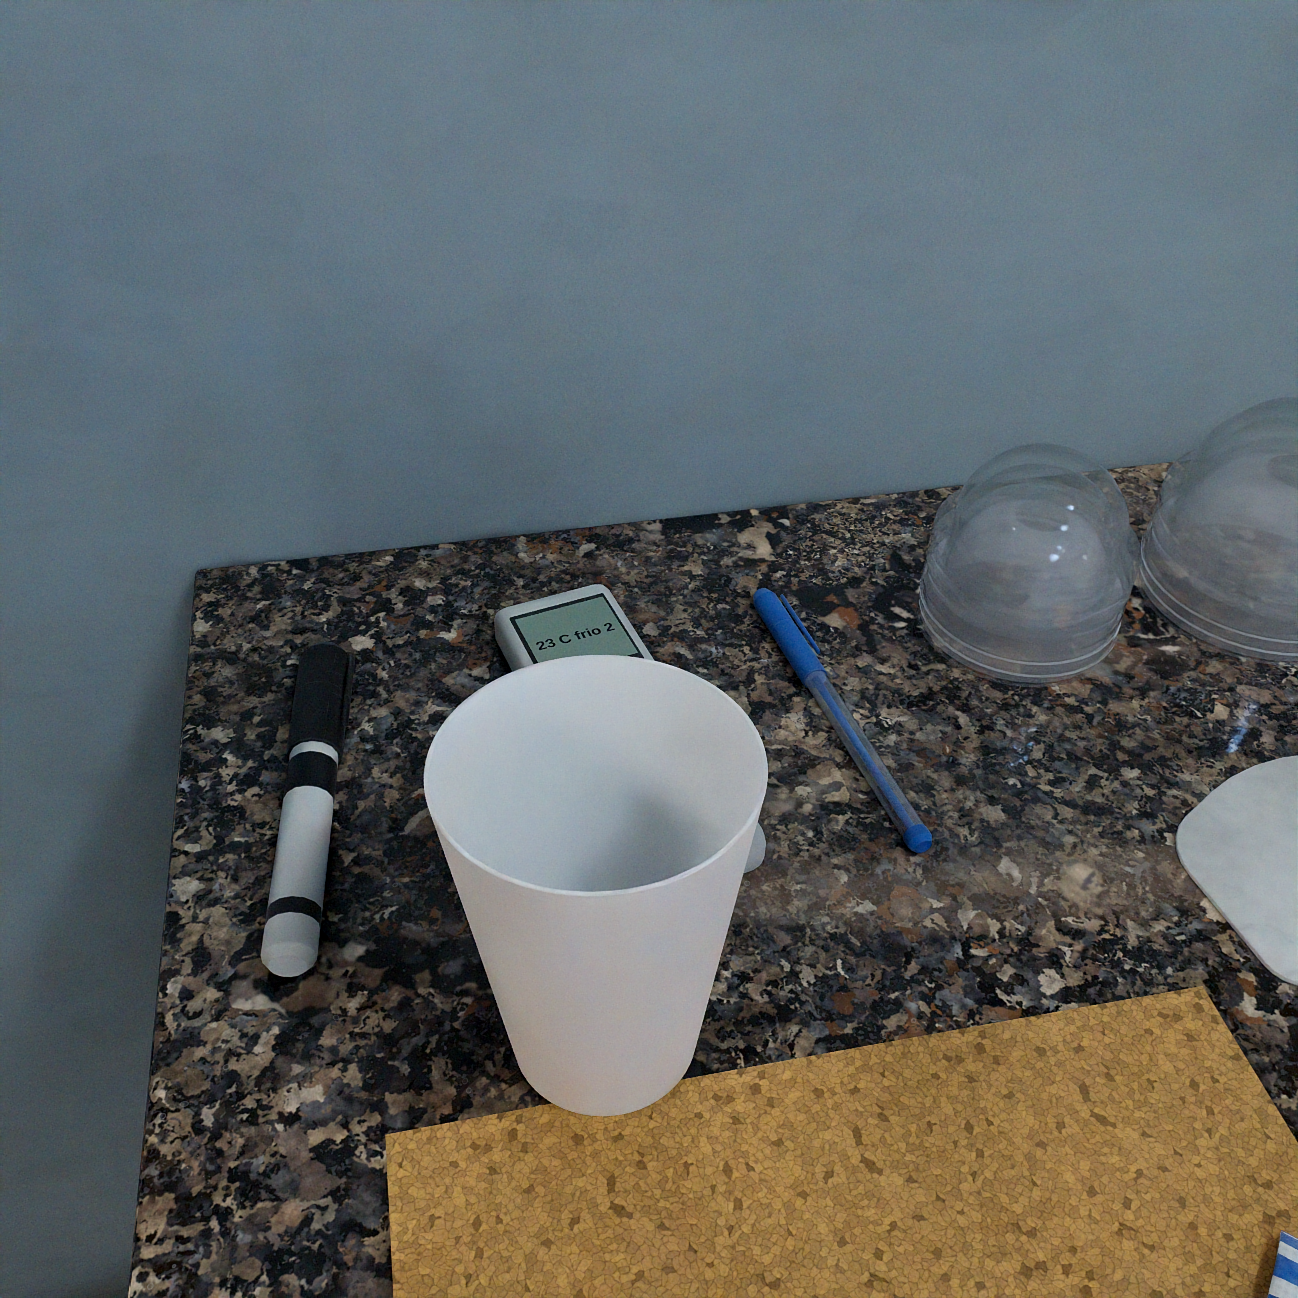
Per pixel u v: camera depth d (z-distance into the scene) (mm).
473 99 451
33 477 513
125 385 495
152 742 618
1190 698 504
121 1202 889
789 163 490
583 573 556
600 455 561
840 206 506
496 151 465
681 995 333
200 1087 377
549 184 477
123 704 599
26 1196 859
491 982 345
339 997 399
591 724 362
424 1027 392
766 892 432
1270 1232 349
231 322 487
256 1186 356
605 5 440
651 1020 333
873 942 418
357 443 533
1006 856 445
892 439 588
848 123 485
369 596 542
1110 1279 339
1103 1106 374
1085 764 477
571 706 358
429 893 429
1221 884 435
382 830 449
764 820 455
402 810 455
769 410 563
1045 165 513
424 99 448
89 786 629
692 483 581
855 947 416
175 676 594
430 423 533
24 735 599
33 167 438
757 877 436
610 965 308
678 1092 375
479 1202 350
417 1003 398
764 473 586
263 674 506
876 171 500
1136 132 512
